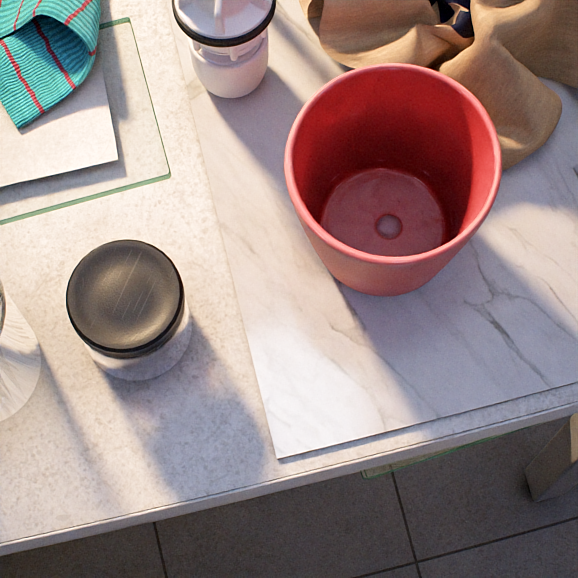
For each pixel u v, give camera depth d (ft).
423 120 2.105
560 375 2.148
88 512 2.092
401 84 2.038
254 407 2.149
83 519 2.088
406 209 2.231
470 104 1.988
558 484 4.464
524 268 2.217
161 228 2.267
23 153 2.302
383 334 2.181
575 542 4.818
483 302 2.197
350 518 4.877
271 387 2.153
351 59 2.190
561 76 2.323
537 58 2.314
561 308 2.190
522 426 2.192
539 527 4.844
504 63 2.145
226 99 2.346
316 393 2.148
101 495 2.102
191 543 4.856
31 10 2.307
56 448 2.131
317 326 2.189
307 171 2.076
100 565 4.832
